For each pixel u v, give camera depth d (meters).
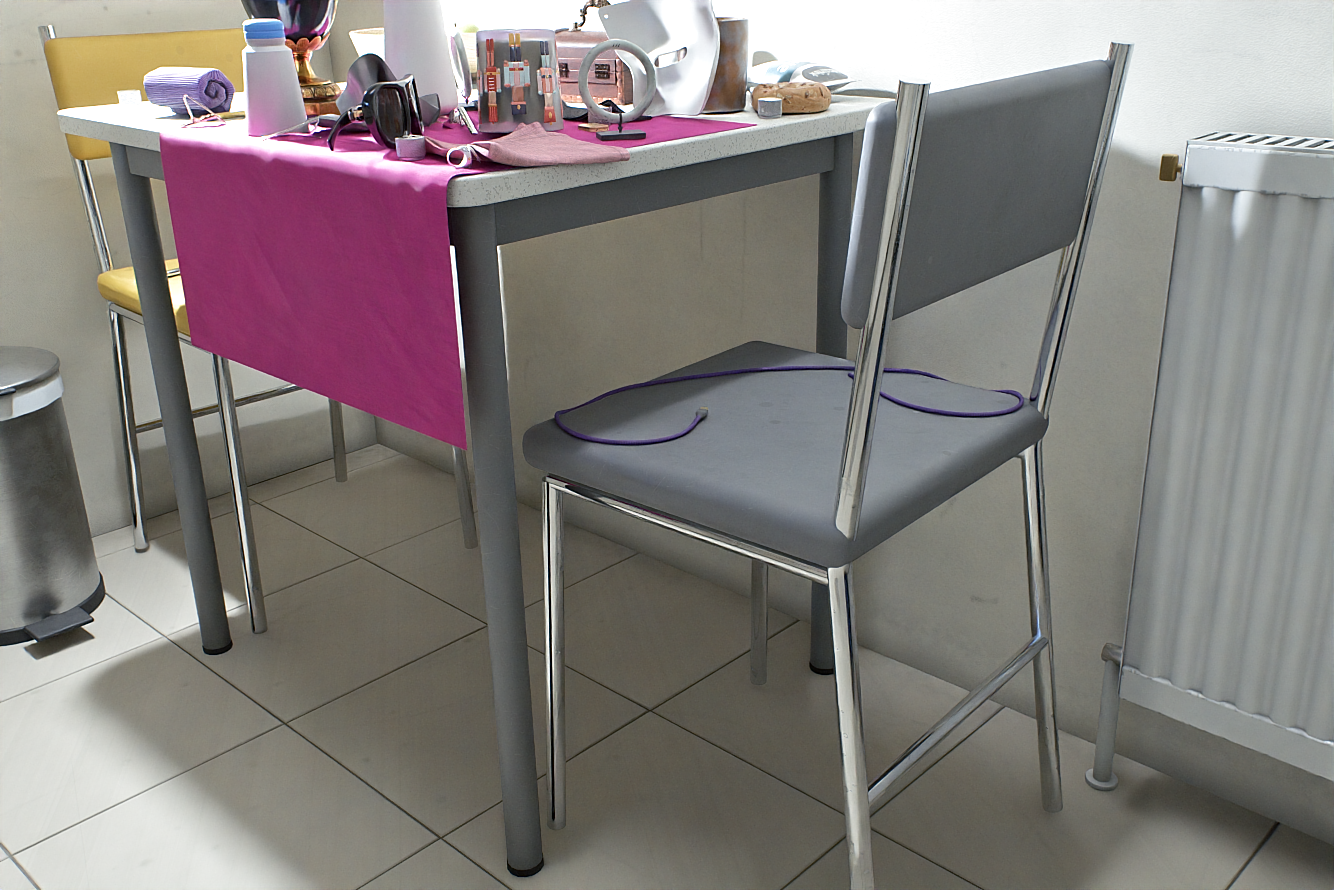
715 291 1.765
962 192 0.969
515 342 2.124
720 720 1.601
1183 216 1.187
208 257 1.334
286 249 1.215
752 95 1.366
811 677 1.688
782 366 1.375
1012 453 1.218
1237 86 1.212
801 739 1.558
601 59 1.457
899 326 1.562
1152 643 1.330
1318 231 1.106
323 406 2.429
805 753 1.531
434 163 1.087
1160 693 1.339
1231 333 1.182
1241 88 1.211
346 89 1.313
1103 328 1.375
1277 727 1.260
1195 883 1.311
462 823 1.427
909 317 1.548
